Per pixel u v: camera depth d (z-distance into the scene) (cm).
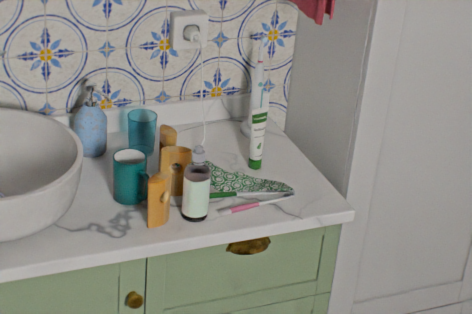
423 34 206.0
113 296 193.7
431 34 206.9
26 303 185.9
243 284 206.3
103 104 221.9
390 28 200.7
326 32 218.1
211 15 221.5
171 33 217.6
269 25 229.1
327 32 217.7
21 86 211.5
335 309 237.2
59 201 180.6
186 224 193.4
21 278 177.9
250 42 229.3
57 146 199.6
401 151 220.5
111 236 187.6
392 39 202.3
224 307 206.4
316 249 209.8
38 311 188.0
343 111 215.4
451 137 224.6
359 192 220.6
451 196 234.7
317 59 224.0
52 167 200.6
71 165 194.7
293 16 230.5
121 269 190.0
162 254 188.4
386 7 197.6
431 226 237.2
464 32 210.3
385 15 198.5
